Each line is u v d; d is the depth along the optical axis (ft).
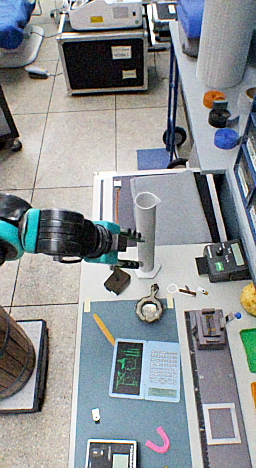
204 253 3.748
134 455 2.575
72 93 11.054
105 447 2.666
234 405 2.885
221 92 3.759
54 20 14.417
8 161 9.259
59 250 1.697
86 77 10.308
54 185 8.666
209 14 3.405
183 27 4.278
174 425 2.876
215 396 2.957
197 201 5.209
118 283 3.557
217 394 2.965
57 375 5.960
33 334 5.860
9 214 1.742
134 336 3.339
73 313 6.622
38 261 7.351
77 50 9.612
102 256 2.035
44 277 7.115
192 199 5.254
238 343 3.263
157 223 5.081
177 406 2.962
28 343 5.245
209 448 2.728
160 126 9.890
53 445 5.329
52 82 11.495
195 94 3.894
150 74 11.546
